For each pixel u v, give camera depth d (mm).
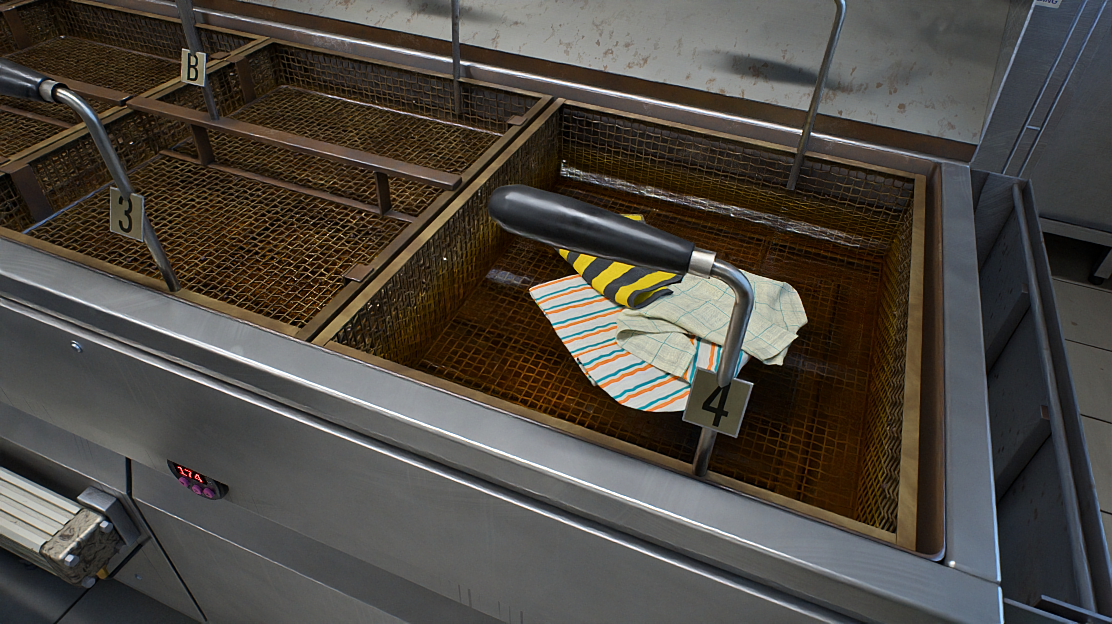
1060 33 1778
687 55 894
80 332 602
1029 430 556
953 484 464
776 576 432
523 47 944
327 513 619
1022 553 536
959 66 823
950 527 440
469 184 772
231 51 1100
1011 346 686
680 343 653
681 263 361
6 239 632
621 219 370
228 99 1025
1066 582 462
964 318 594
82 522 803
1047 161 1984
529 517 493
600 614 538
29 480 849
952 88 816
